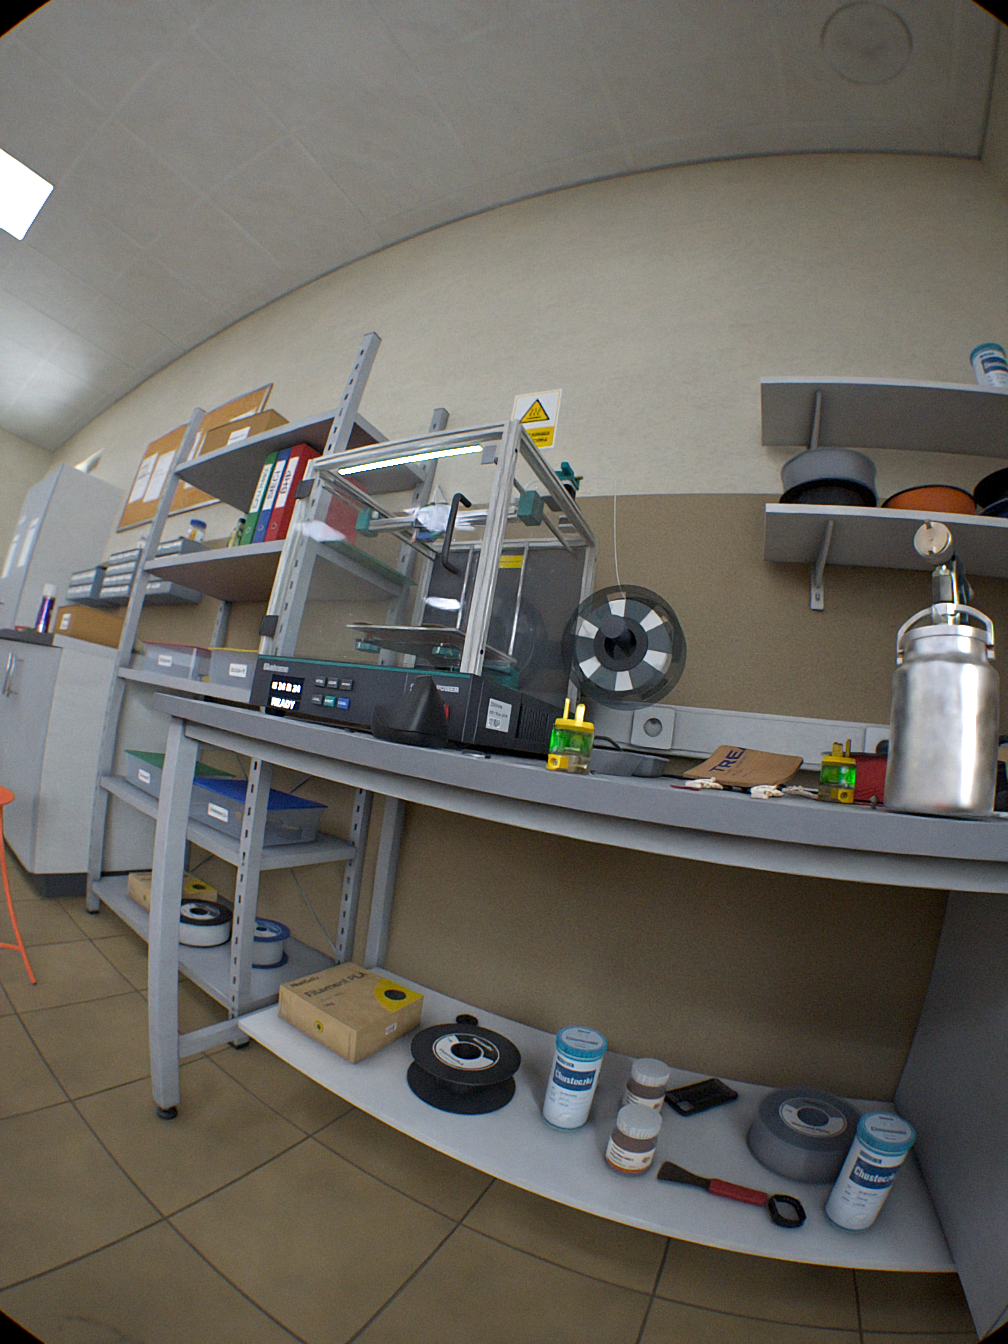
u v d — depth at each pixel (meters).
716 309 1.206
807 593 0.999
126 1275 0.297
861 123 0.956
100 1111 0.574
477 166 1.506
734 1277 0.445
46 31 0.564
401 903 1.262
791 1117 0.602
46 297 2.021
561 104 1.197
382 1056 0.810
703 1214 0.464
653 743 1.016
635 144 1.315
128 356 2.723
